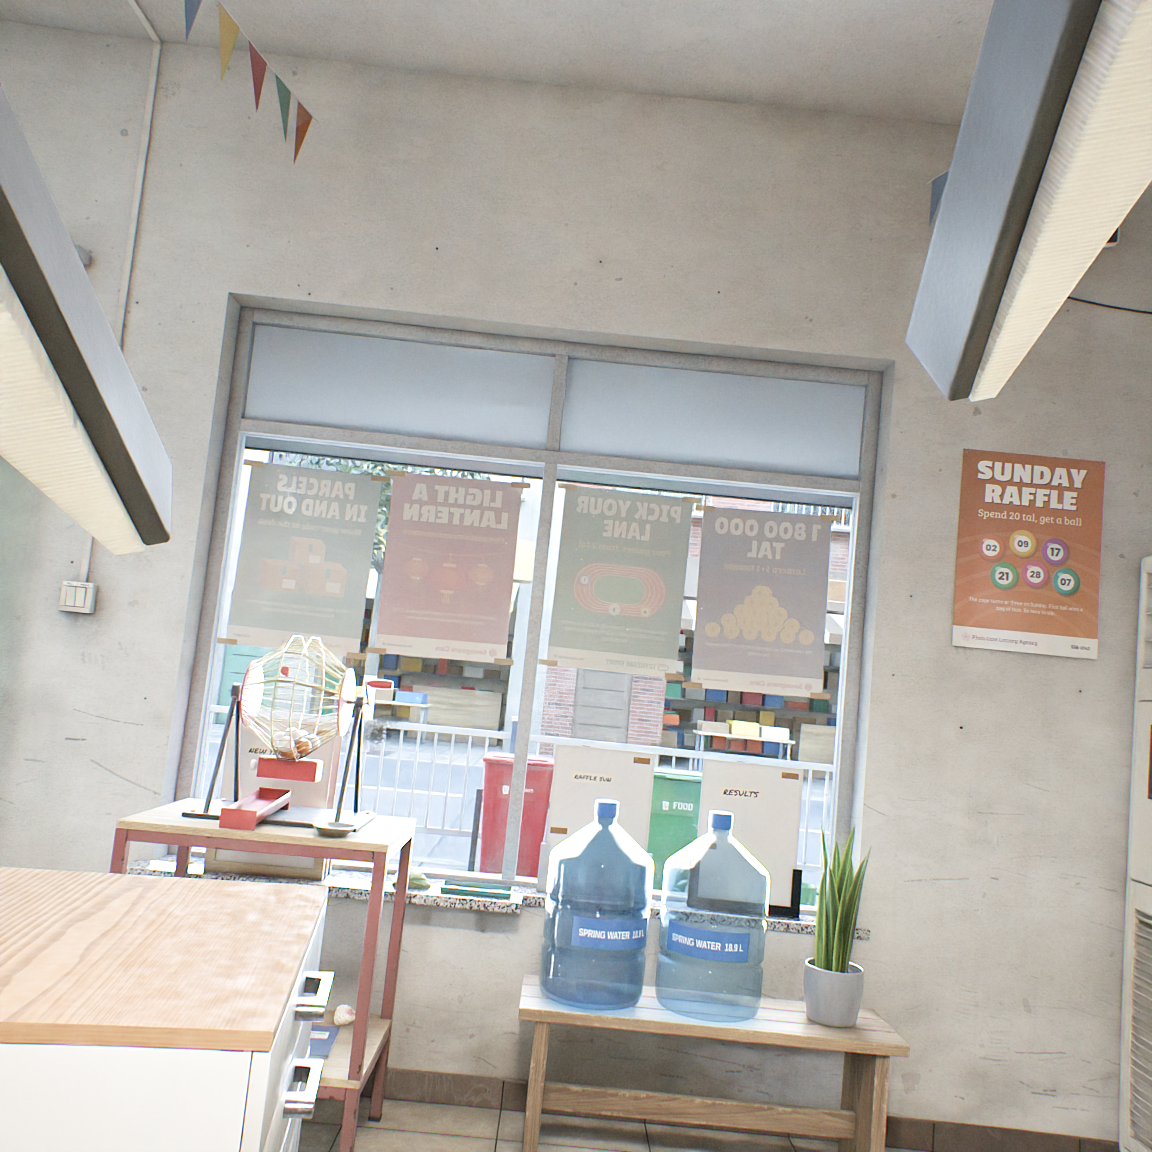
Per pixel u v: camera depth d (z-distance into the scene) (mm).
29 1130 1081
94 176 3153
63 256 69
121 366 78
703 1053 2937
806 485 3212
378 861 2395
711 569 3211
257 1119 1117
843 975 2622
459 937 2956
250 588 3181
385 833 2552
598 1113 2639
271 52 3191
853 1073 2703
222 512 3172
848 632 3174
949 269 86
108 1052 1098
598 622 3189
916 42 2847
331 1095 2346
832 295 3157
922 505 3099
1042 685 3053
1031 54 71
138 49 3193
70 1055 1092
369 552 3198
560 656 3177
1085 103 70
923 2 2689
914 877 2994
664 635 3189
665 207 3175
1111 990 2973
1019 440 3123
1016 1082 2944
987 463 3113
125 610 3029
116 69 3186
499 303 3137
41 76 3179
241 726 2942
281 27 3060
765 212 3178
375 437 3204
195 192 3153
